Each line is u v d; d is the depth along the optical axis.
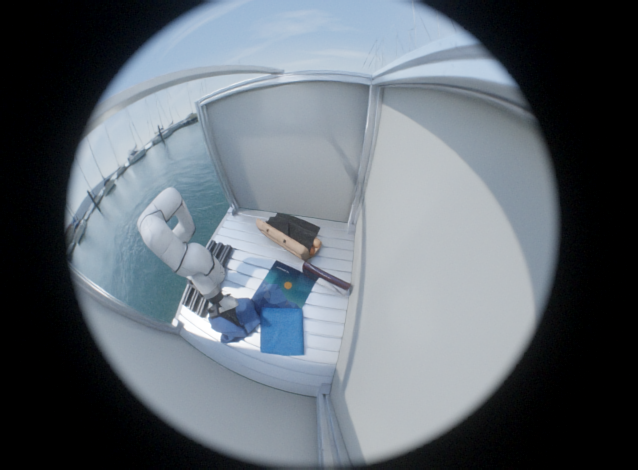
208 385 0.170
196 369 0.218
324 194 0.736
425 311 0.107
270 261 0.702
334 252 0.731
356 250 0.650
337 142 0.528
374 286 0.300
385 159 0.343
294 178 0.699
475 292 0.052
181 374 0.140
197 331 0.440
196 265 0.310
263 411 0.151
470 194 0.073
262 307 0.541
